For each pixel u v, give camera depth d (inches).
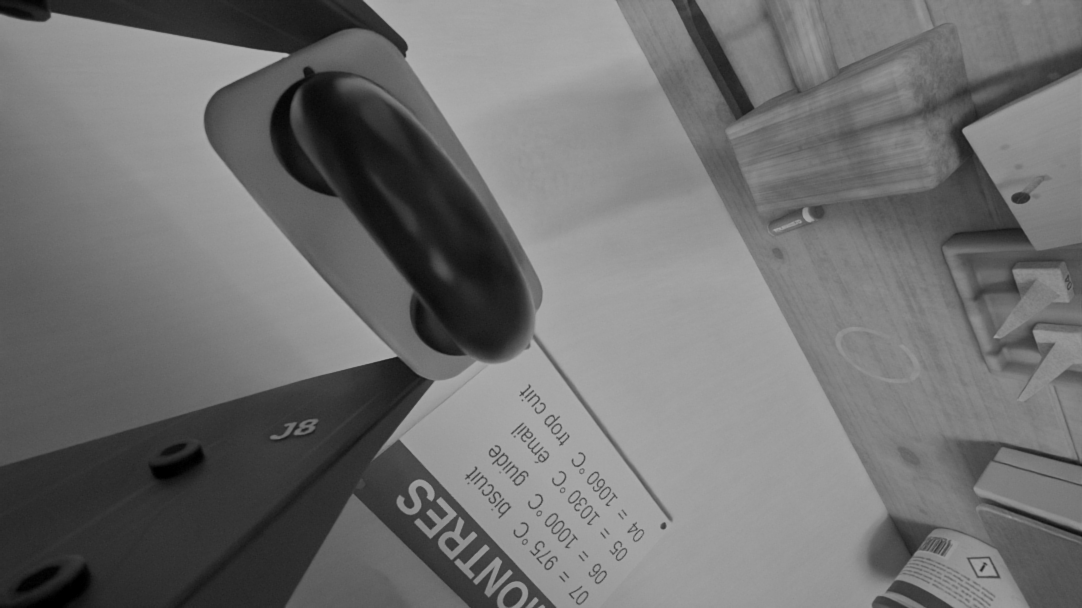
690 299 16.39
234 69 10.61
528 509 13.87
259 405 2.94
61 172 9.48
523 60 13.47
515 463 13.63
